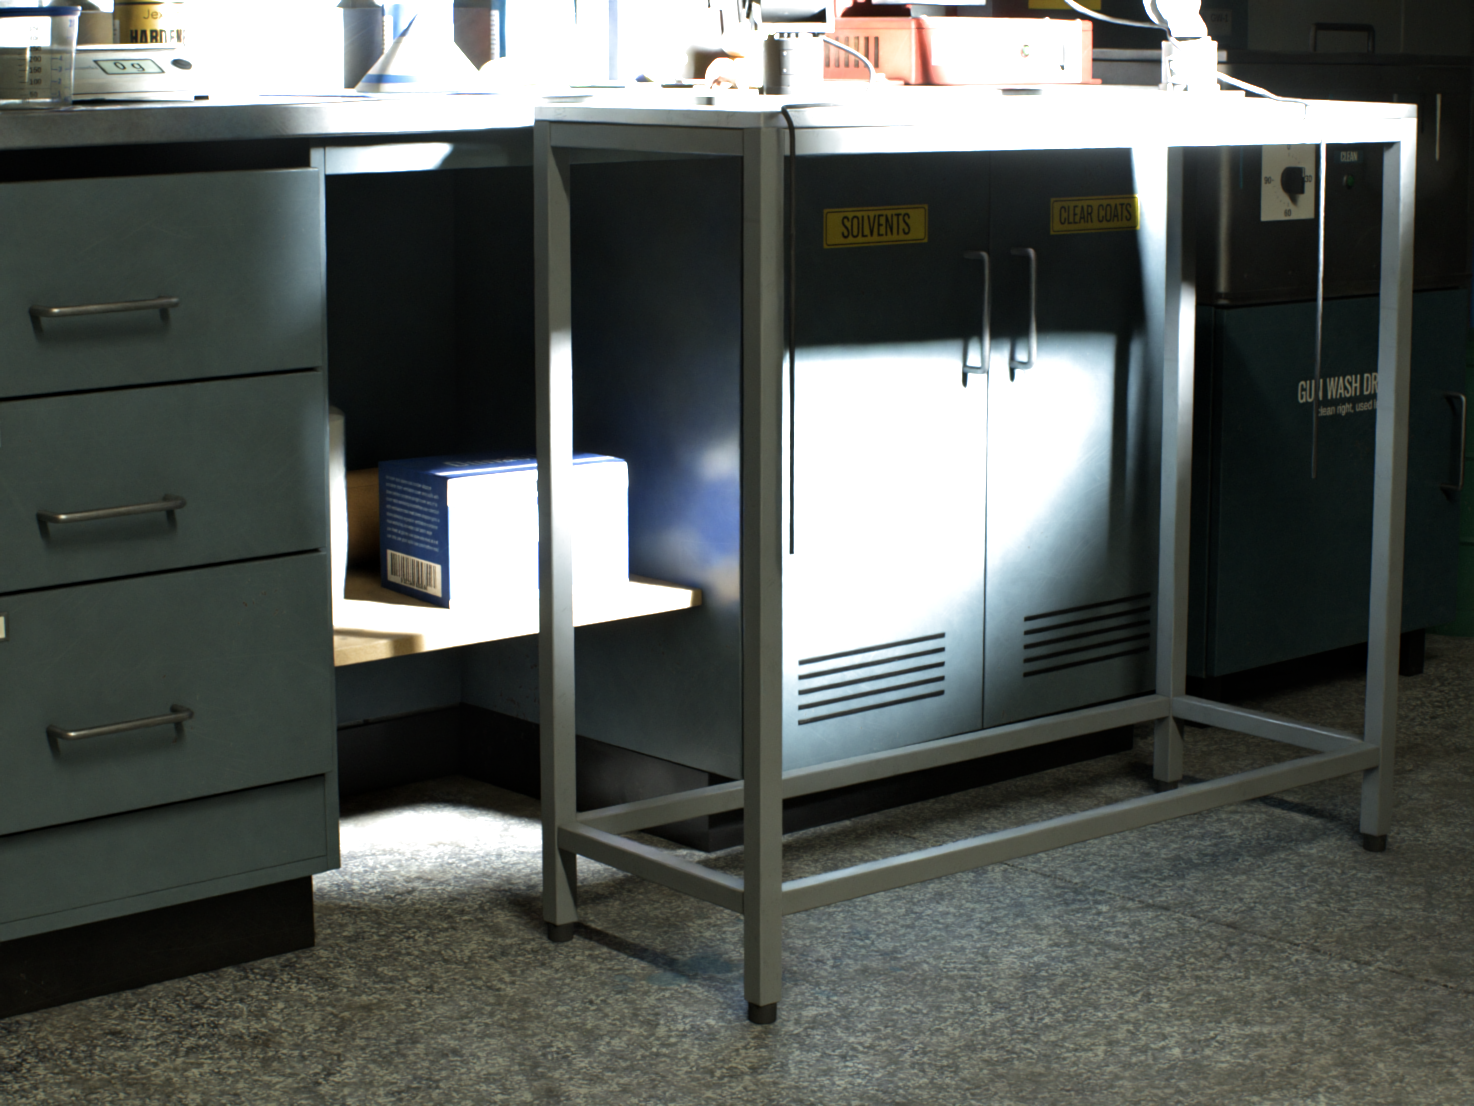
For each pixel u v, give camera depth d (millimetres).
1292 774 3343
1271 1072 2728
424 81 3171
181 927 2997
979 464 3591
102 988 2942
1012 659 3679
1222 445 3981
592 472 3385
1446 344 4309
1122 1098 2666
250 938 3057
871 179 3404
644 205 3428
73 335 2736
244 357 2868
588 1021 2884
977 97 3371
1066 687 3755
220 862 2953
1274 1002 2930
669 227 3399
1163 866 3420
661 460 3460
